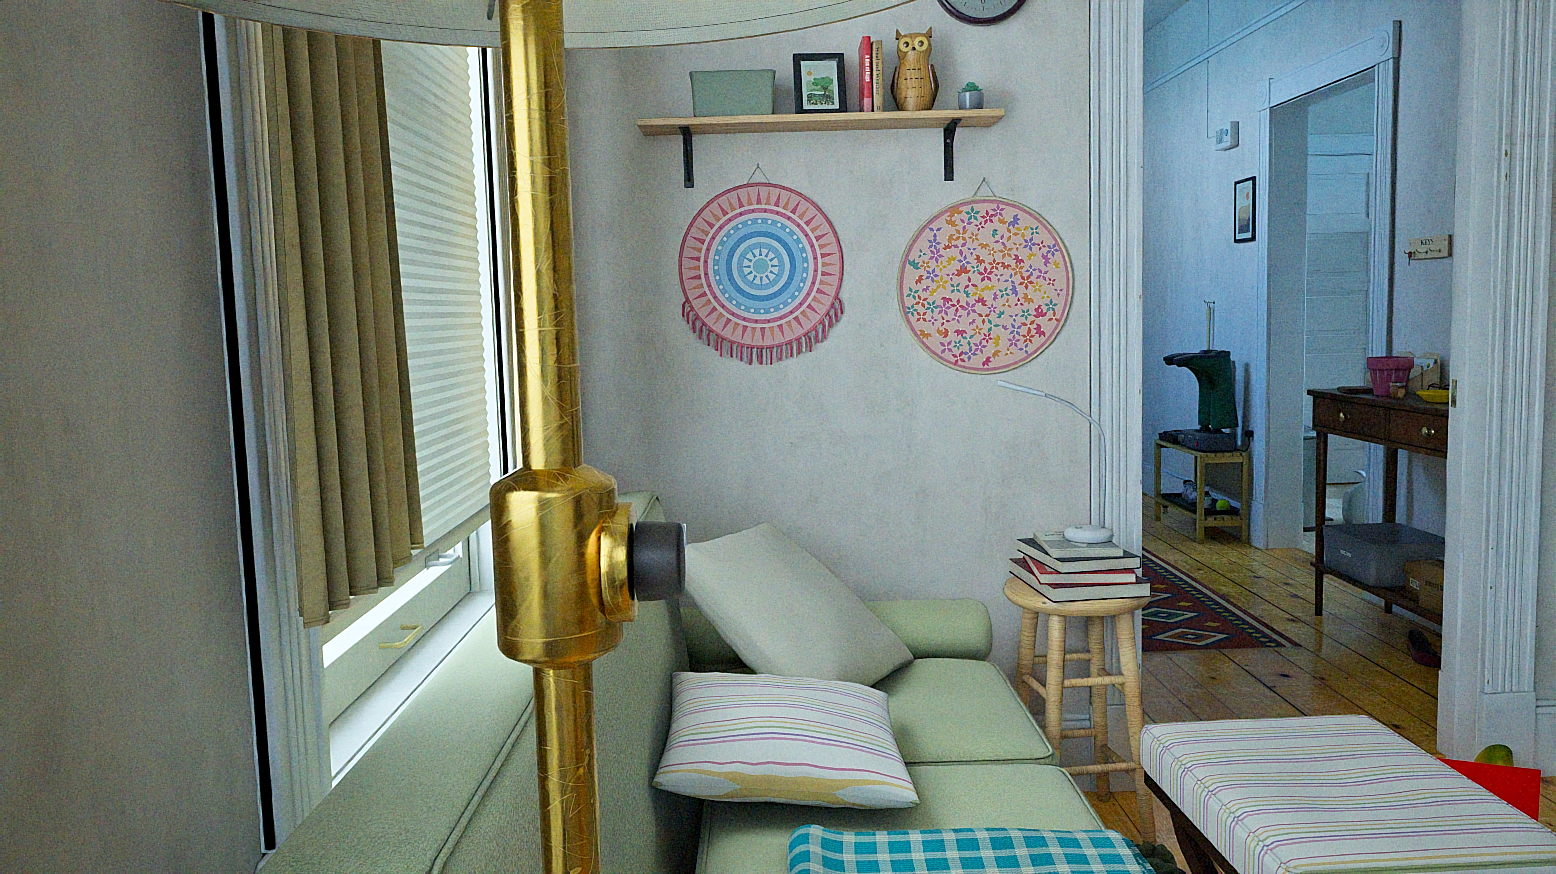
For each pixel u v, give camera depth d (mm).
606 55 2623
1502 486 2729
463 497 1796
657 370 2695
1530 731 2778
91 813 778
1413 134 4106
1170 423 6668
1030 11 2624
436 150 1696
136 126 860
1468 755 2838
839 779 1635
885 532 2739
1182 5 6295
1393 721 3190
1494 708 2772
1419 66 4056
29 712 717
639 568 390
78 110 787
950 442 2720
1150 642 3976
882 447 2719
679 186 2653
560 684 397
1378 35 4262
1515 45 2629
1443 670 2942
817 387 2703
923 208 2665
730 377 2698
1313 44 4824
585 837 405
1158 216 6768
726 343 2678
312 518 959
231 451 994
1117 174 2643
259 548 1003
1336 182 7033
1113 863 1502
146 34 878
